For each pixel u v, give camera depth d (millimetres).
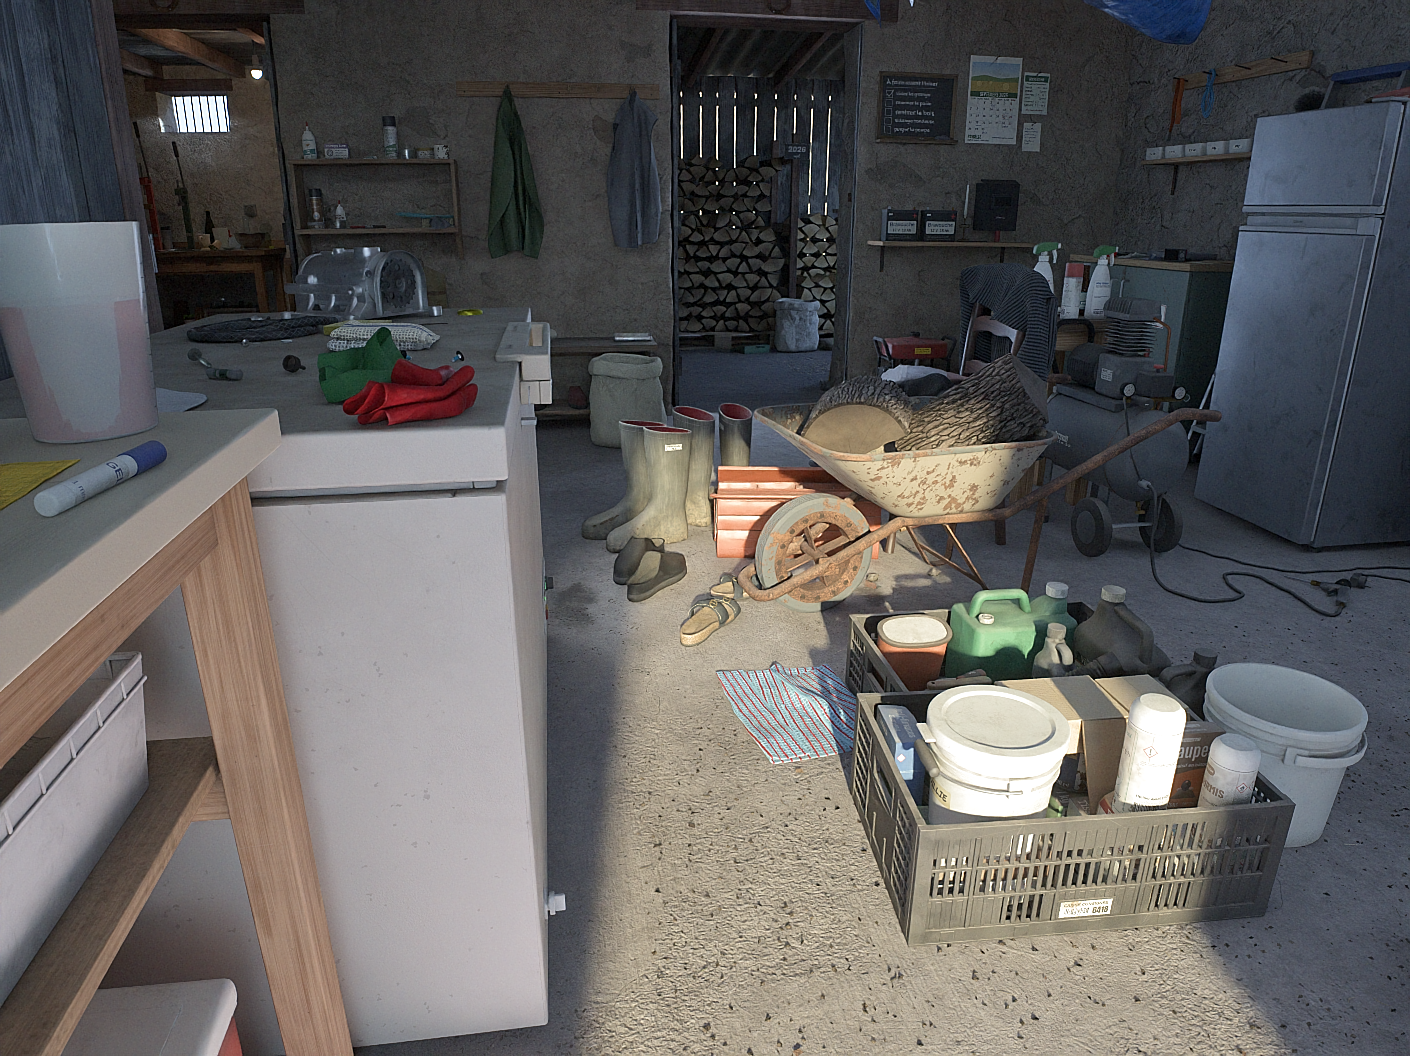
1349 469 2886
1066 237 5085
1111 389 2894
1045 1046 1191
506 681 1014
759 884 1498
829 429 2385
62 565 444
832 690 2106
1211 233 4306
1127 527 3245
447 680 1002
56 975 589
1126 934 1383
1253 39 3948
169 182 6942
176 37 5485
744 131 7751
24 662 405
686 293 7380
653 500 3007
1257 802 1419
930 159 4809
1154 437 2741
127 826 742
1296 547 3050
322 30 4130
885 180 4809
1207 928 1391
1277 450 3022
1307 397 2881
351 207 4407
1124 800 1379
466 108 4351
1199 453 3950
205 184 6990
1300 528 2939
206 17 4094
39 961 600
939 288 5051
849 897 1469
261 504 907
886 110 4672
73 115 1564
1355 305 2694
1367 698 2069
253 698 818
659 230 4698
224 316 1962
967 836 1303
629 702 2064
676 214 4775
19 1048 533
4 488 559
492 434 923
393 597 960
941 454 2171
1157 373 2734
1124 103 4886
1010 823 1307
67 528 492
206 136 6888
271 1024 1114
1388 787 1735
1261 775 1413
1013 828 1306
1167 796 1360
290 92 4196
